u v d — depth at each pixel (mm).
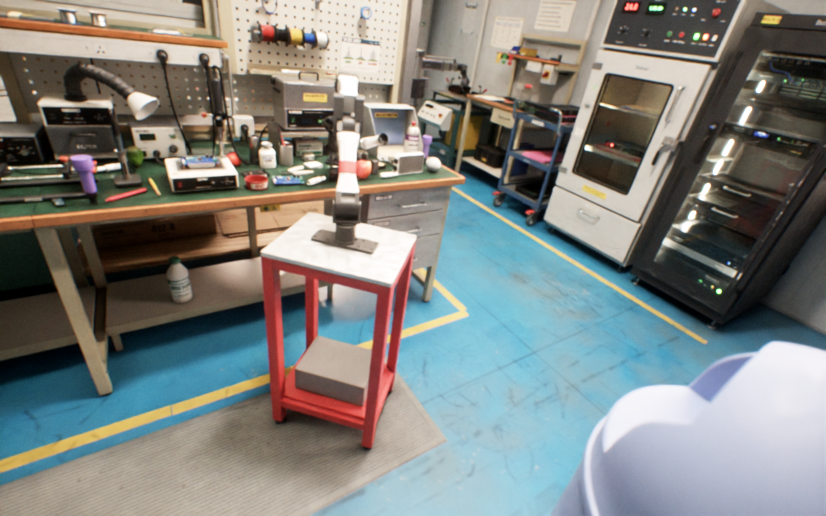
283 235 1184
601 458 618
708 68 2154
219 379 1597
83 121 1334
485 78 4573
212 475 1269
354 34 1878
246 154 1702
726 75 2070
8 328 1503
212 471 1280
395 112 2030
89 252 1703
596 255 3069
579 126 2851
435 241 1979
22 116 1437
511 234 3194
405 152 1862
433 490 1326
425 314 2143
